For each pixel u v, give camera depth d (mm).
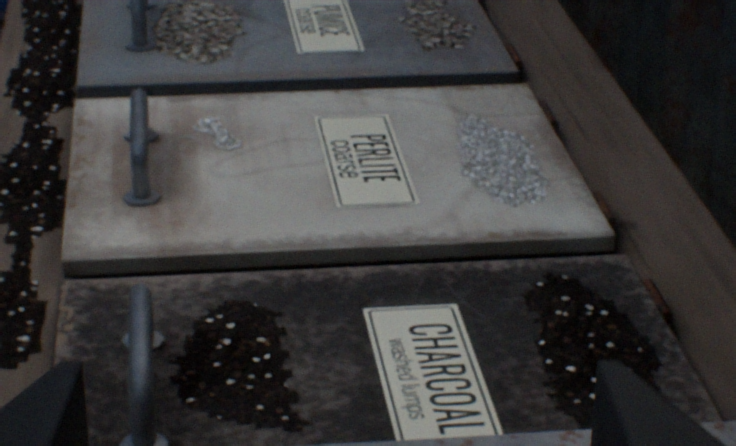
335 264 1001
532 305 932
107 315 917
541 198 1060
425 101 1209
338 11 1389
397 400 840
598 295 943
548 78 1307
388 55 1296
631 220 1077
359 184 1076
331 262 1000
